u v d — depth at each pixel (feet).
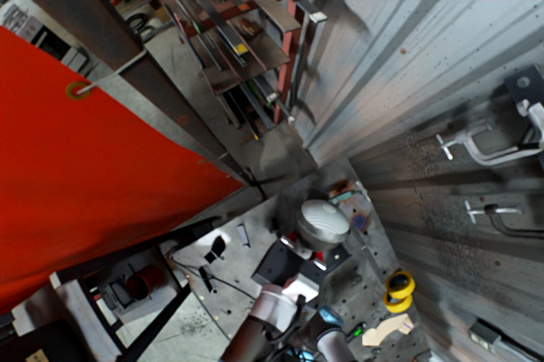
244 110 3.567
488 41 0.604
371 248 2.133
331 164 2.193
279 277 0.939
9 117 0.233
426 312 2.672
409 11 0.860
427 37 0.925
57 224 0.711
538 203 0.677
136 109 5.282
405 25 0.969
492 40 0.584
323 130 3.497
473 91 0.799
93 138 0.485
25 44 0.167
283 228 2.151
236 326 2.075
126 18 5.562
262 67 2.391
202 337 4.861
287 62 2.550
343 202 2.167
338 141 3.255
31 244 0.716
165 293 2.098
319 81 2.662
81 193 0.683
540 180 0.600
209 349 4.832
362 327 1.984
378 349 2.020
